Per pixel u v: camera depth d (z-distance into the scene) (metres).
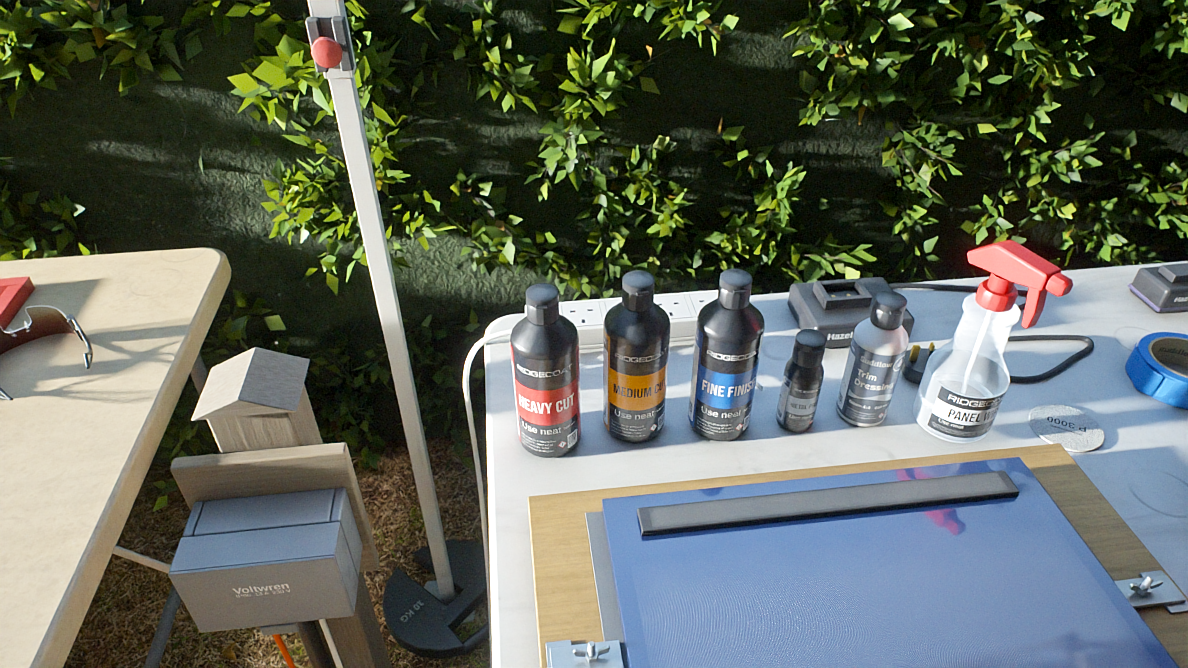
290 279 1.536
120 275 1.134
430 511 1.359
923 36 1.393
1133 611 0.644
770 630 0.633
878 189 1.575
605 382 0.830
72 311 1.065
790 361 0.834
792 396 0.840
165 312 1.061
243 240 1.473
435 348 1.682
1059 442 0.852
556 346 0.755
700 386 0.826
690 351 0.986
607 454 0.848
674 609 0.649
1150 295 1.042
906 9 1.271
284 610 0.880
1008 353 0.977
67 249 1.440
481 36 1.282
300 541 0.852
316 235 1.470
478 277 1.586
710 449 0.852
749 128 1.460
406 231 1.402
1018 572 0.675
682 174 1.501
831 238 1.545
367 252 1.035
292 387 0.871
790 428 0.867
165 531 1.693
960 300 1.068
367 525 0.969
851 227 1.623
